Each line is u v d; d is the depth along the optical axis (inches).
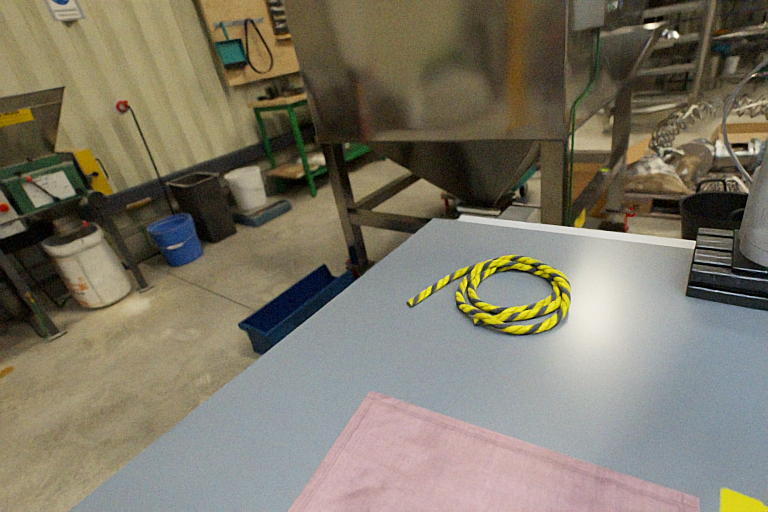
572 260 24.30
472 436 15.09
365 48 58.35
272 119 163.44
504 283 23.46
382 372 18.90
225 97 145.20
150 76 126.92
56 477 57.79
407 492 13.67
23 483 57.90
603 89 58.15
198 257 119.07
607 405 15.26
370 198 84.36
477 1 46.23
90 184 100.39
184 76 133.61
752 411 14.05
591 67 51.60
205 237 128.69
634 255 23.60
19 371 83.45
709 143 97.64
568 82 45.52
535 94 47.18
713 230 21.56
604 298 20.71
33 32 104.15
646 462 13.17
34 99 83.53
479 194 77.14
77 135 113.79
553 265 24.19
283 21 153.05
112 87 118.34
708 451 13.13
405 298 23.92
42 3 103.72
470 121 53.86
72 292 98.99
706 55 156.93
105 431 64.04
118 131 122.65
